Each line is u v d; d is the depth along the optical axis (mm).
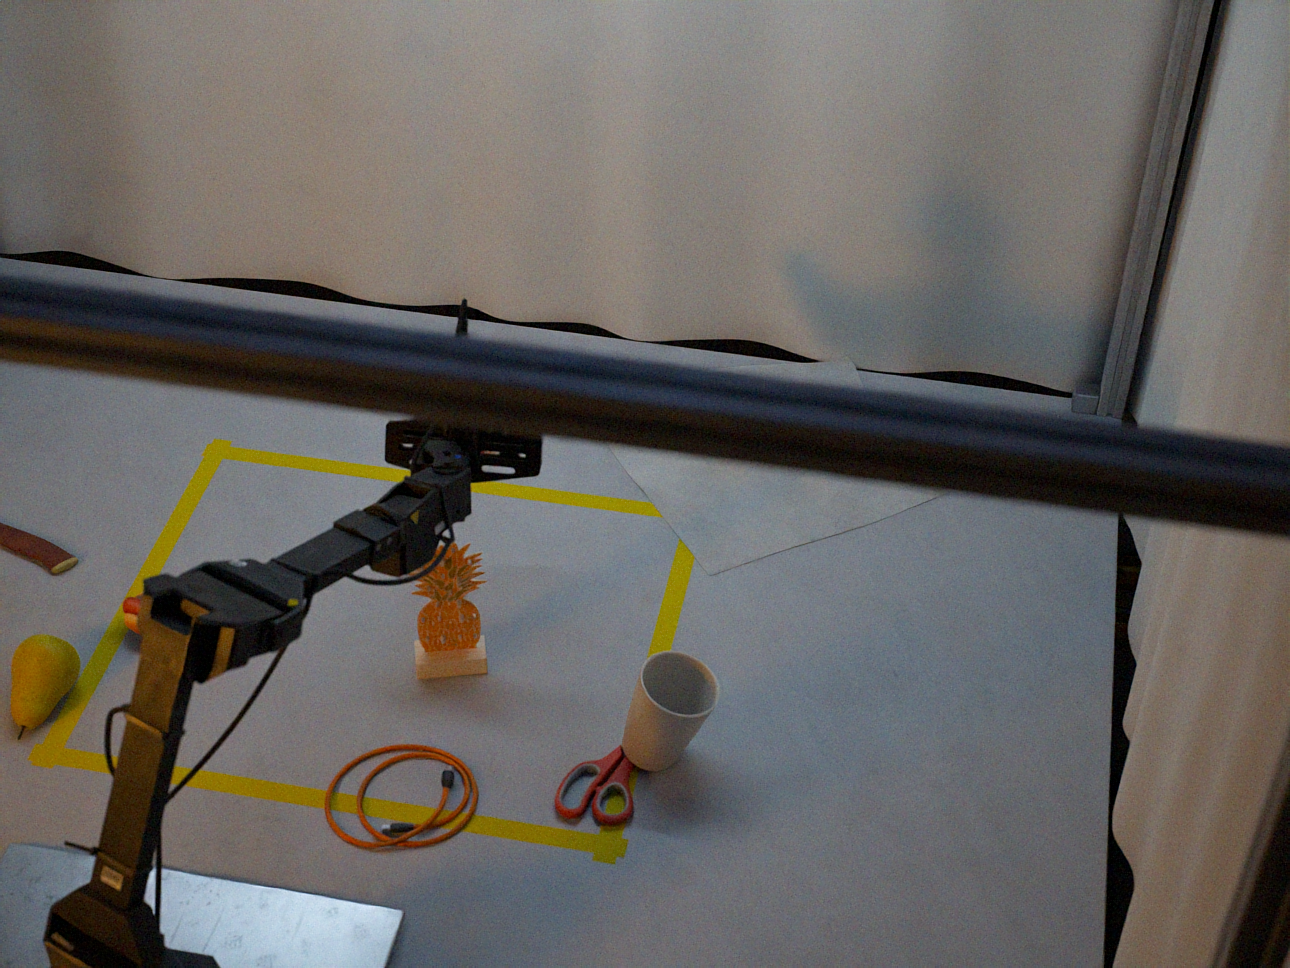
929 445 866
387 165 2414
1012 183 2286
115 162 2491
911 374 2649
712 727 2027
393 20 2282
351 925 1825
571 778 1961
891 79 2210
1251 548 1409
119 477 2297
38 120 2495
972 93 2209
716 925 1847
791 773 1984
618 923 1847
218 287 2573
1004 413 878
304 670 2077
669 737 1924
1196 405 1897
